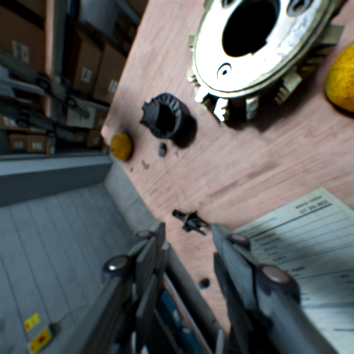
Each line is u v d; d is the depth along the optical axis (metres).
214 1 0.107
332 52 0.120
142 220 1.727
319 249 0.154
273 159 0.161
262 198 0.178
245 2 0.098
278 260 0.182
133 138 0.305
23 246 1.212
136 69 0.256
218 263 0.099
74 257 1.392
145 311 0.064
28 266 1.161
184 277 1.482
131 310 0.066
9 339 0.920
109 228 1.799
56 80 0.835
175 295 1.304
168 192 0.277
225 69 0.115
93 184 2.030
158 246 0.095
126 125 0.310
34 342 0.941
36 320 1.029
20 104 0.926
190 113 0.211
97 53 0.881
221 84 0.117
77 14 1.589
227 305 0.077
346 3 0.110
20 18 0.628
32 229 1.313
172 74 0.215
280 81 0.106
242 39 0.130
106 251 1.613
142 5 0.814
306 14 0.081
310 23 0.081
